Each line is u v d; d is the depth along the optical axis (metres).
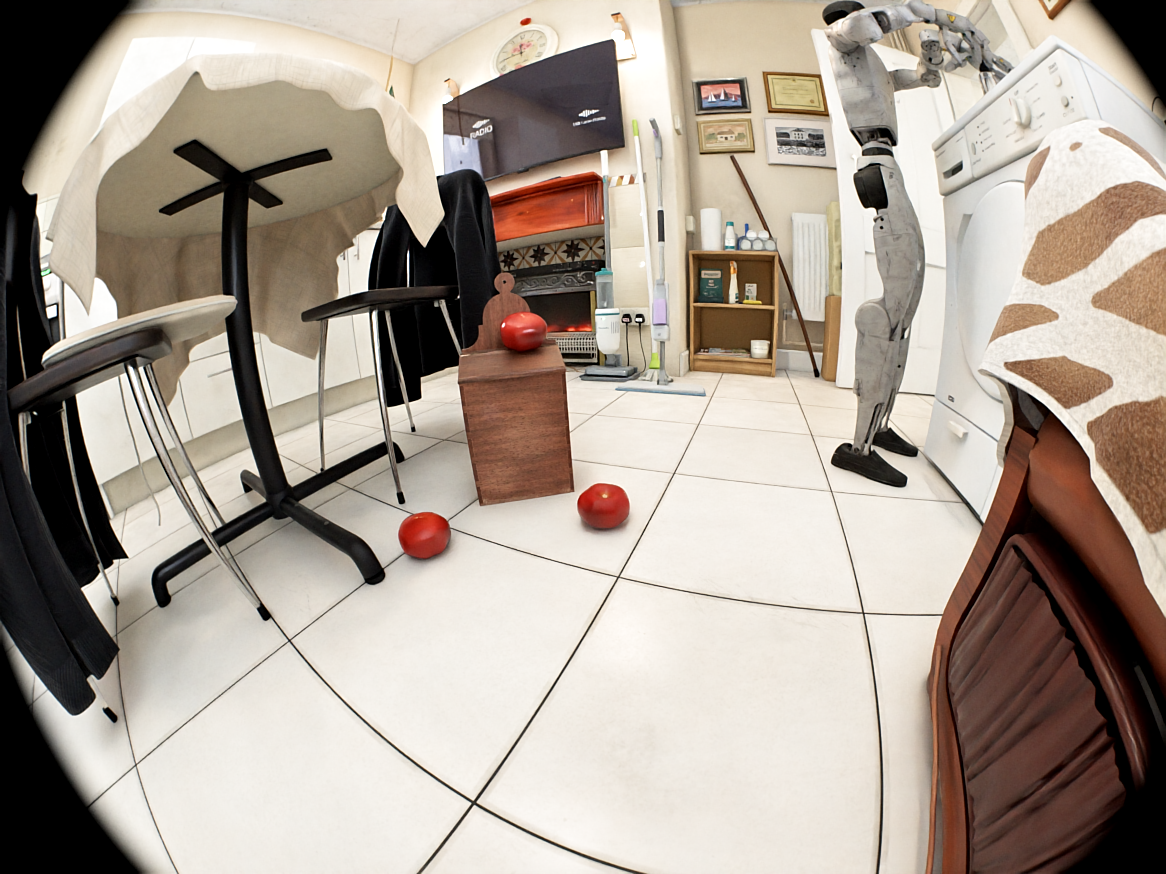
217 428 0.882
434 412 1.375
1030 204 0.116
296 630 0.346
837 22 0.332
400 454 0.908
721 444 0.960
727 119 1.586
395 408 1.478
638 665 0.358
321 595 0.422
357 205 0.726
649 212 1.591
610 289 1.683
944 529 0.495
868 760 0.194
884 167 0.495
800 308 1.769
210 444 0.878
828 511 0.617
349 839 0.123
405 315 1.069
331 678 0.293
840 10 0.388
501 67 1.492
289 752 0.182
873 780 0.172
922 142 0.996
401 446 1.028
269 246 0.672
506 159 1.652
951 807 0.088
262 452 0.521
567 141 1.509
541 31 1.314
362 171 0.571
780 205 1.695
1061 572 0.101
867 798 0.158
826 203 1.584
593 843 0.170
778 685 0.308
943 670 0.201
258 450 0.514
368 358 1.585
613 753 0.257
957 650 0.185
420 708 0.286
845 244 1.312
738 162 1.687
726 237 1.654
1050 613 0.091
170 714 0.122
